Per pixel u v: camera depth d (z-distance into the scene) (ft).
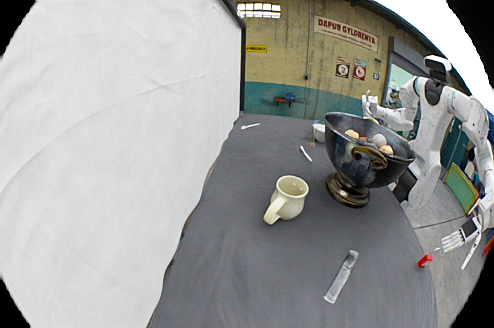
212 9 1.209
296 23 6.771
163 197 0.985
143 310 0.614
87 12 0.181
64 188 0.294
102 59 0.363
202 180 1.777
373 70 7.138
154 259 0.864
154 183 0.870
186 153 1.258
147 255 0.791
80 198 0.364
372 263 0.948
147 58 0.623
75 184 0.345
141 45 0.542
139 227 0.740
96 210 0.443
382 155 0.839
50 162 0.238
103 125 0.468
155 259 0.876
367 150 0.895
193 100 1.283
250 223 1.409
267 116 3.979
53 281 0.164
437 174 1.069
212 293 0.888
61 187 0.282
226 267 1.062
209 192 1.726
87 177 0.409
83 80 0.319
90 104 0.383
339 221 1.382
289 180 1.492
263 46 7.984
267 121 3.651
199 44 1.176
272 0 6.089
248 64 8.774
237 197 1.676
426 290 0.449
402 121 2.039
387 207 1.458
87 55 0.291
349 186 1.557
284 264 1.077
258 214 1.495
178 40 0.815
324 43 7.131
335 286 0.862
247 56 8.490
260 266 1.072
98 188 0.469
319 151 2.547
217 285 0.941
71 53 0.220
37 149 0.184
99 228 0.443
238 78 3.317
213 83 1.754
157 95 0.801
